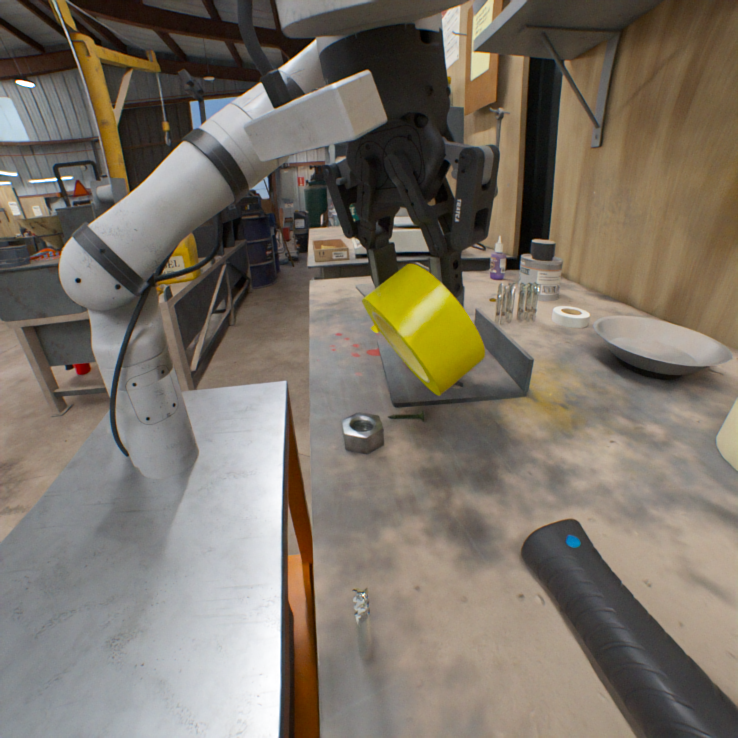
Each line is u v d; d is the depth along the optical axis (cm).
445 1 13.5
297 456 74.4
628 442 26.2
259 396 65.8
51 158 876.7
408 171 20.5
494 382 35.2
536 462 25.3
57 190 915.0
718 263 42.2
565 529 16.6
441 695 12.6
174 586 32.0
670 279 49.7
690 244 45.6
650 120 48.9
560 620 14.9
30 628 28.1
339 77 17.7
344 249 97.7
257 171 37.9
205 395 66.6
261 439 54.3
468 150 17.4
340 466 26.2
